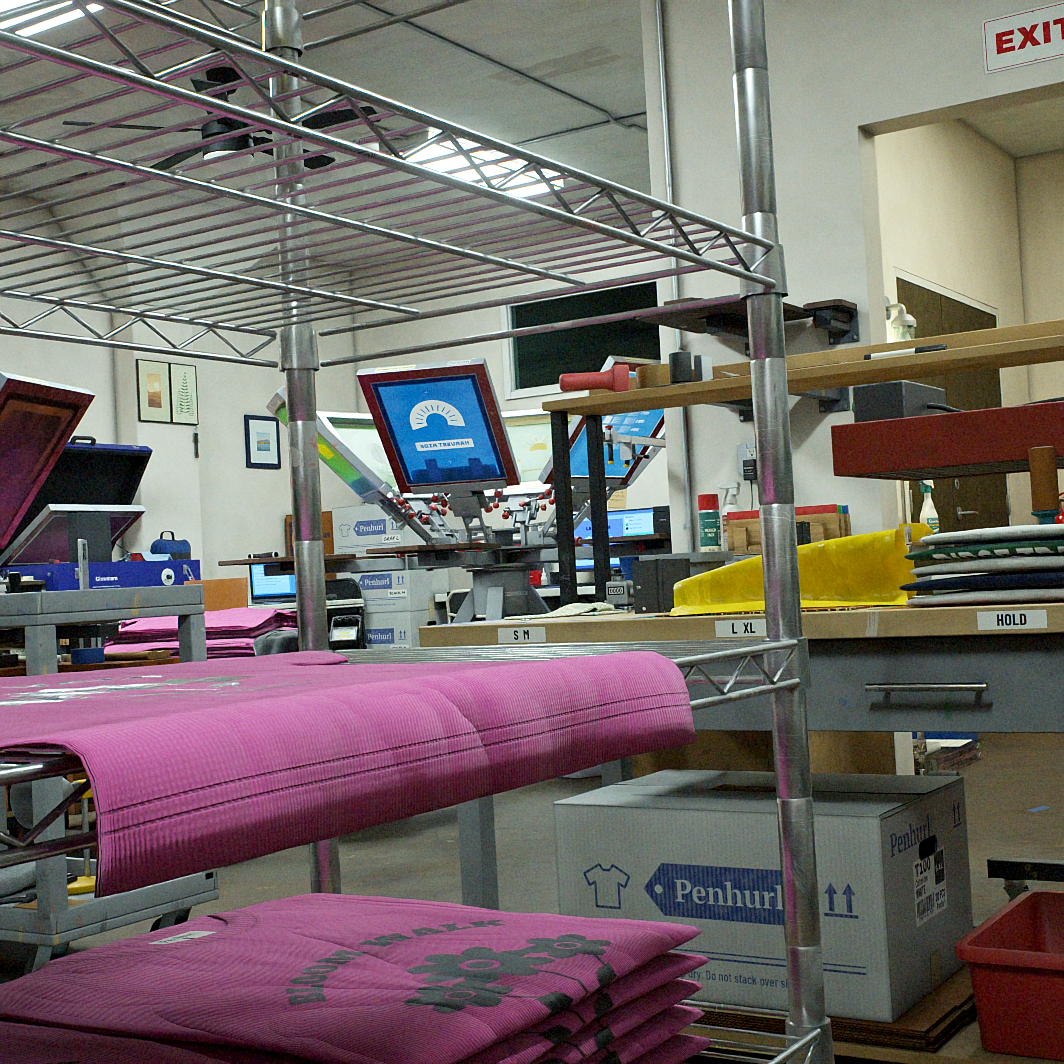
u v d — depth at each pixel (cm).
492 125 730.7
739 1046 99.8
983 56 451.3
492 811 254.4
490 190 74.7
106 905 313.2
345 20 584.9
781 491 103.9
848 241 474.3
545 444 744.3
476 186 73.6
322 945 96.3
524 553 652.2
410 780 63.2
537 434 751.1
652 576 256.8
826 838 224.8
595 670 77.5
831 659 217.8
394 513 649.2
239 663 103.4
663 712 80.7
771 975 229.6
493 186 75.1
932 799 239.9
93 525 756.0
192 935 102.2
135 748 51.7
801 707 103.6
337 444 624.5
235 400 935.6
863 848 221.7
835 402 476.2
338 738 59.9
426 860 447.3
